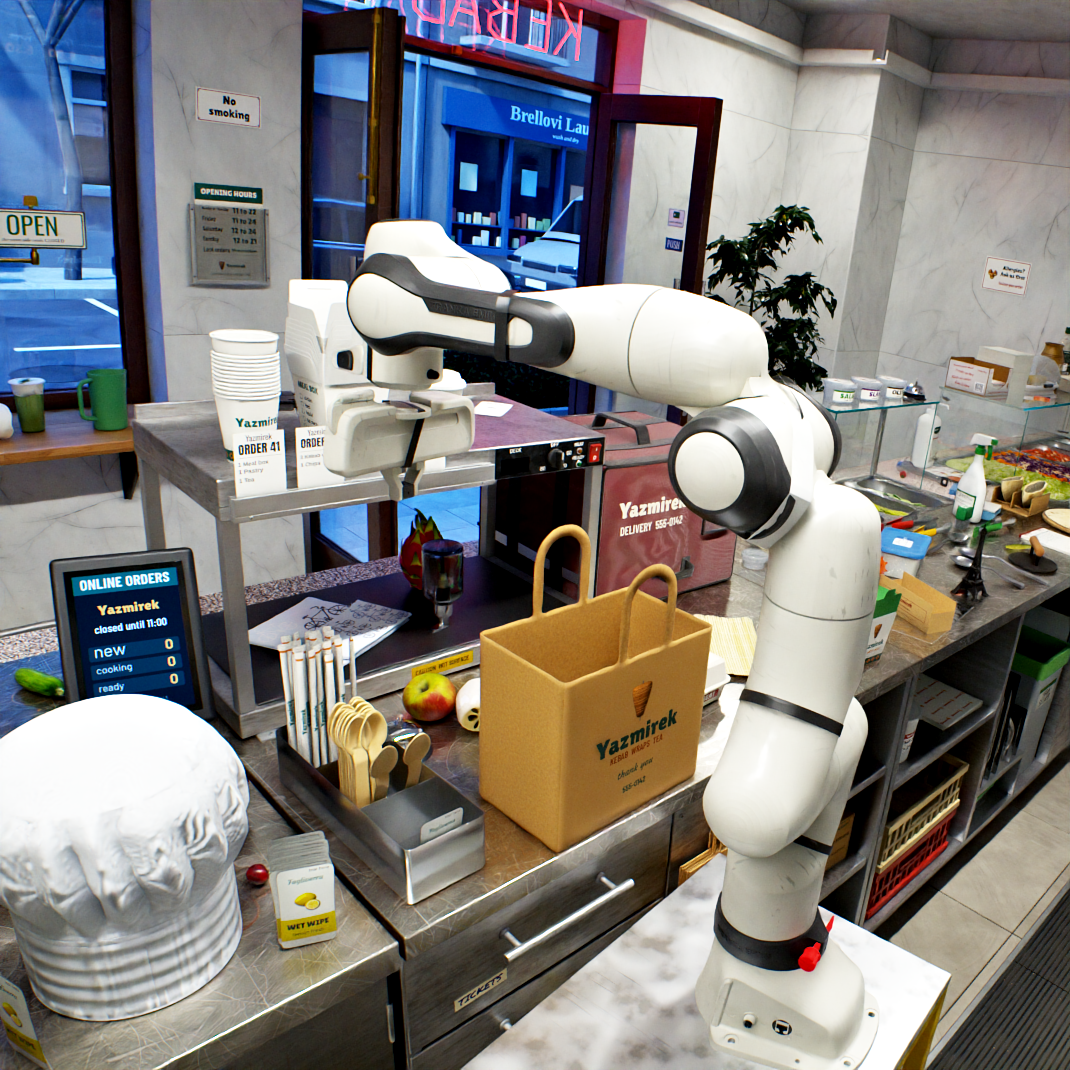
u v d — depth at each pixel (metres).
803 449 0.796
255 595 1.559
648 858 1.248
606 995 1.009
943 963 2.212
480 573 1.700
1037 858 2.677
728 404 0.795
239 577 1.094
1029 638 2.844
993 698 2.310
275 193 2.767
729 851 0.961
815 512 0.797
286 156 2.754
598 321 0.810
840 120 4.423
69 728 0.730
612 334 0.811
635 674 1.091
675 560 1.816
